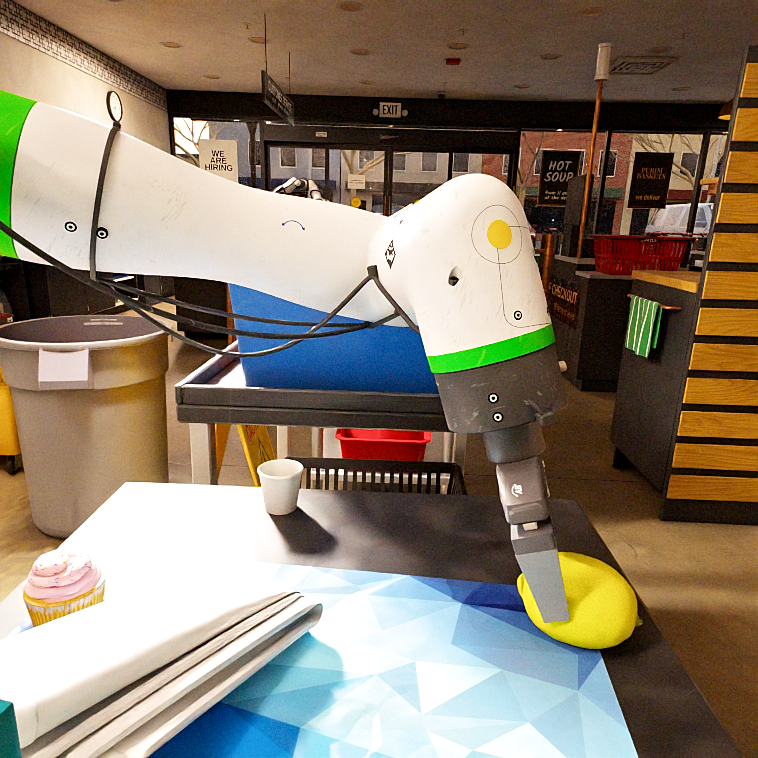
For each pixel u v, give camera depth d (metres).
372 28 5.433
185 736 0.398
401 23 5.271
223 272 0.511
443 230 0.423
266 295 0.904
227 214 0.487
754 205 1.923
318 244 0.511
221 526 0.662
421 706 0.427
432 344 0.457
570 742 0.403
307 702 0.427
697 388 2.089
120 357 1.841
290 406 0.886
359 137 8.540
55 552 0.508
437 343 0.451
